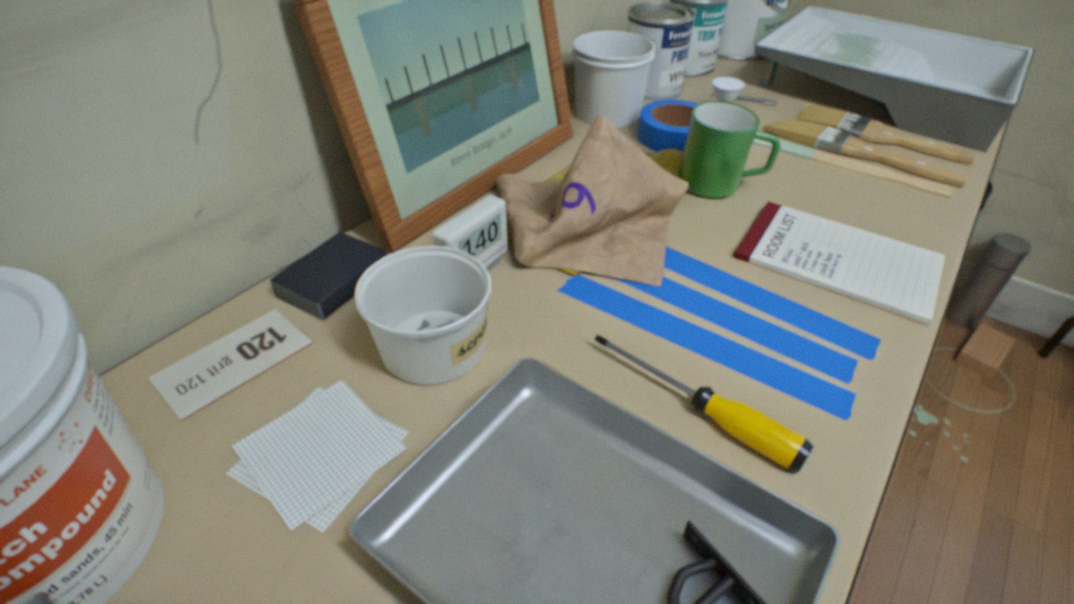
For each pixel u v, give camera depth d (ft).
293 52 1.880
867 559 3.821
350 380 1.731
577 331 1.895
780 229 2.285
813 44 3.387
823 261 2.139
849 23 3.637
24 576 1.071
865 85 2.985
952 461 4.376
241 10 1.699
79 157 1.523
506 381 1.613
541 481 1.484
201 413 1.636
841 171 2.680
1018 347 5.262
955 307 5.413
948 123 2.861
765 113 3.125
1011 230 5.104
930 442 4.499
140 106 1.589
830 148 2.792
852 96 3.309
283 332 1.865
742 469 1.528
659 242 2.229
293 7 1.819
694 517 1.417
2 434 0.922
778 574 1.318
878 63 3.300
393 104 2.042
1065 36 4.229
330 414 1.629
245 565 1.327
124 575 1.284
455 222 1.924
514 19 2.405
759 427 1.525
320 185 2.179
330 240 2.102
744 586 1.229
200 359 1.775
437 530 1.385
